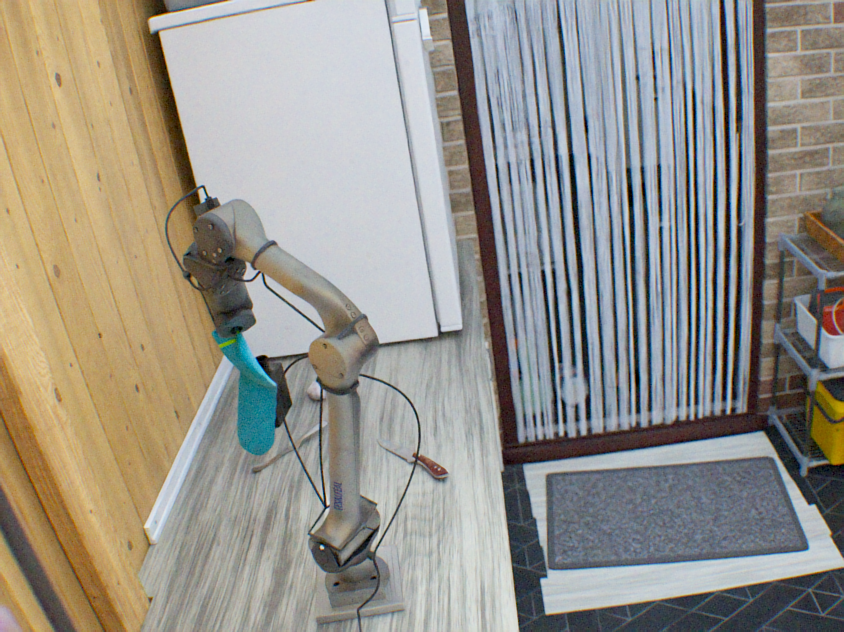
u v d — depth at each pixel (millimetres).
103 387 1349
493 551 1295
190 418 1738
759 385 2842
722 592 2229
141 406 1495
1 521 510
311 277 992
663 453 2873
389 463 1565
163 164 1763
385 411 1742
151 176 1684
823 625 2032
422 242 1884
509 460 2960
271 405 1427
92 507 1158
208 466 1646
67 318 1253
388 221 1861
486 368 1843
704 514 2531
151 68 1742
